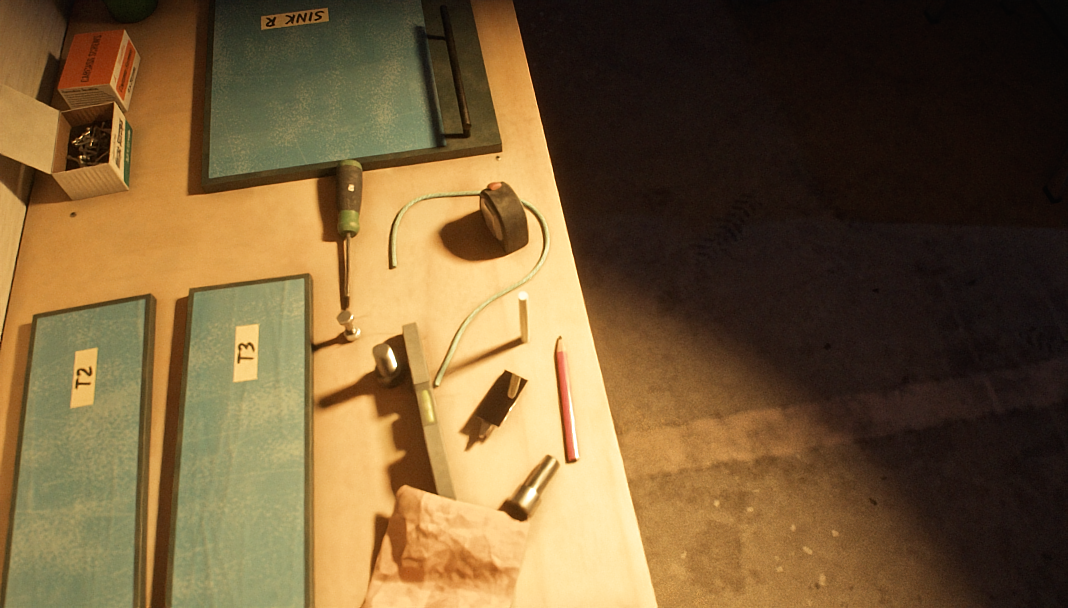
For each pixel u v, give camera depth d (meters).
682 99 2.128
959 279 1.830
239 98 1.048
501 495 0.789
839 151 2.032
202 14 1.163
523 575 0.750
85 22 1.157
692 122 2.085
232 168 0.986
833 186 1.972
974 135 2.065
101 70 1.026
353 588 0.743
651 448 1.612
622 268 1.843
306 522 0.759
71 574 0.731
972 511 1.546
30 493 0.771
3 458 0.806
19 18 1.020
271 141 1.009
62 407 0.819
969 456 1.606
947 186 1.974
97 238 0.952
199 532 0.753
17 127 0.920
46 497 0.769
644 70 2.185
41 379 0.836
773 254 1.865
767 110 2.107
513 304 0.906
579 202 1.945
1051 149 2.043
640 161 2.015
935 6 2.255
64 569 0.733
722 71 2.183
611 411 1.654
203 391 0.830
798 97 2.132
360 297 0.910
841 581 1.478
